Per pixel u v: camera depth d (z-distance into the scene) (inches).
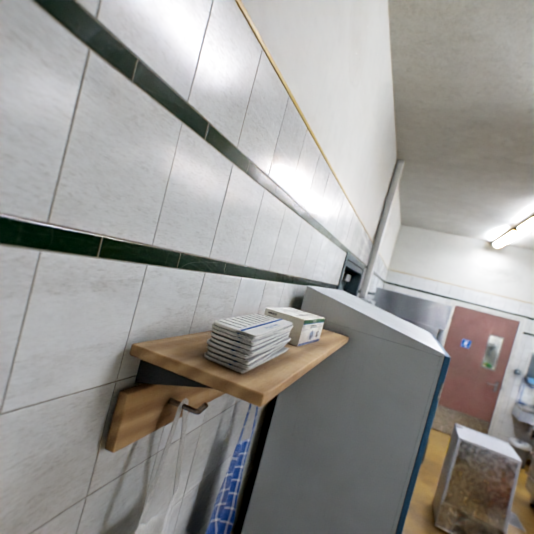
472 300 253.01
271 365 28.93
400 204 213.79
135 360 27.19
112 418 25.62
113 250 22.49
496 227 210.21
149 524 29.70
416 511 151.22
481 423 247.46
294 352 35.61
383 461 54.09
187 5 23.01
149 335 27.93
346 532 55.22
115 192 21.52
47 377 20.53
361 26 58.11
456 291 256.40
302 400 58.33
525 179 133.27
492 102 91.89
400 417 53.67
